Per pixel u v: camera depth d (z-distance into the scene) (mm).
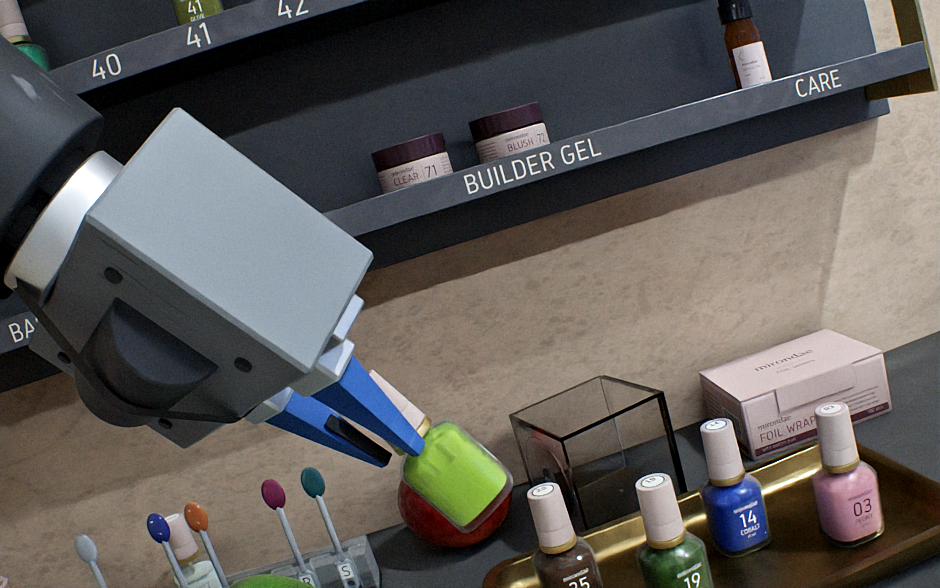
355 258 266
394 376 610
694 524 481
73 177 255
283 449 608
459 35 561
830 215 634
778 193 625
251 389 267
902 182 638
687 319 632
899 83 560
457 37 561
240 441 603
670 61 582
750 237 628
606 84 579
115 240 221
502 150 521
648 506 388
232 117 551
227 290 235
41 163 240
